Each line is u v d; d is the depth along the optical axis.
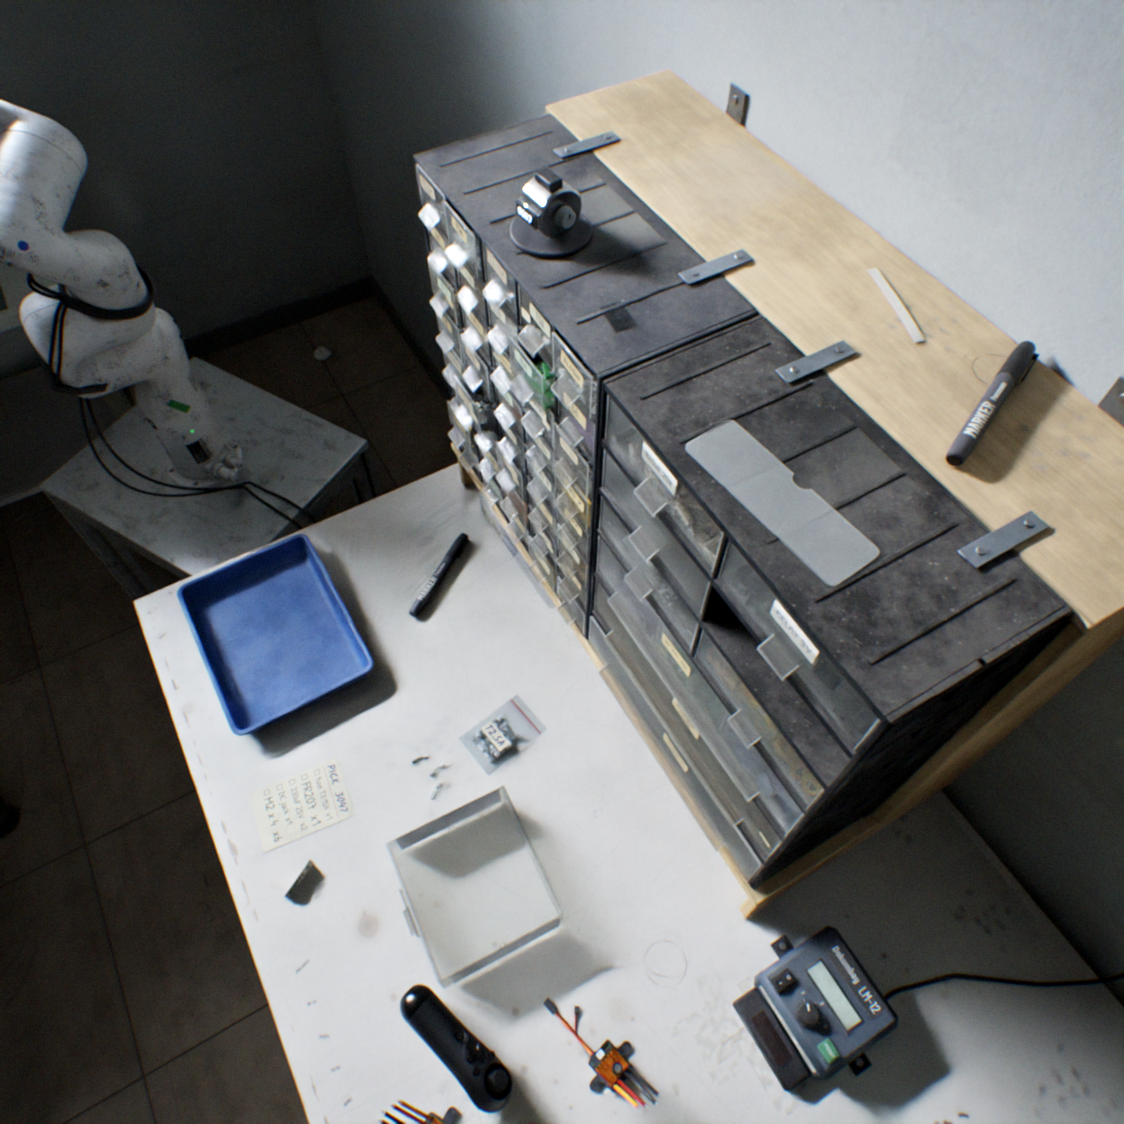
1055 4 0.528
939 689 0.489
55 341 1.067
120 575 1.620
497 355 0.849
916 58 0.629
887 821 0.905
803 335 0.656
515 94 1.224
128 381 1.210
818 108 0.733
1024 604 0.521
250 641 1.076
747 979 0.863
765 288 0.688
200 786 0.974
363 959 0.872
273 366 2.419
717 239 0.723
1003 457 0.587
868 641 0.507
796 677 0.561
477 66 1.296
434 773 0.978
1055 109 0.555
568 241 0.713
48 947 1.565
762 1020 0.828
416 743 1.003
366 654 1.035
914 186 0.679
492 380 0.841
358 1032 0.836
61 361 1.085
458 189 0.763
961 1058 0.824
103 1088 1.442
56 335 1.064
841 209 0.748
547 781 0.978
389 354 2.448
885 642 0.506
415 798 0.966
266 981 0.861
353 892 0.909
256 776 0.980
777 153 0.801
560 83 1.099
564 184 0.687
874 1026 0.801
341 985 0.859
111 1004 1.513
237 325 2.422
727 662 0.688
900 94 0.654
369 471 1.530
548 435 0.806
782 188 0.765
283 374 2.401
